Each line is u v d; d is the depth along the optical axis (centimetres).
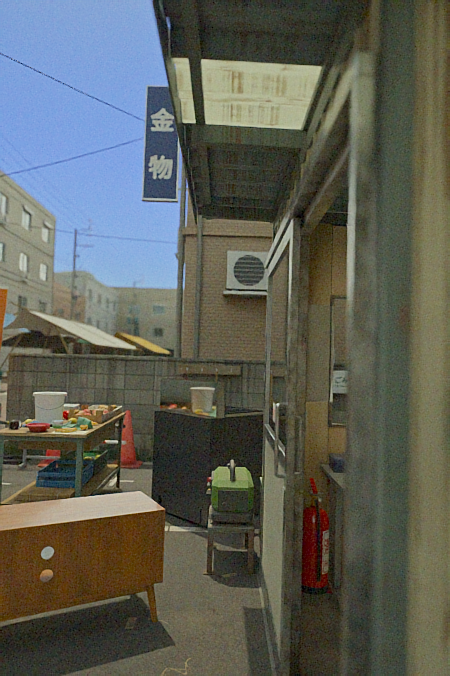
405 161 102.3
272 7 154.7
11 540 231.0
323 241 342.1
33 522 240.9
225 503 328.6
